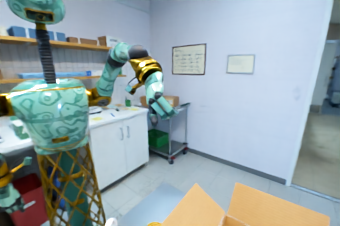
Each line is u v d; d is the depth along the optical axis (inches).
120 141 74.50
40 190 55.58
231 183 79.59
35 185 63.40
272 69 71.23
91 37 79.67
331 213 61.80
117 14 88.47
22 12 20.03
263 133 79.20
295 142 71.65
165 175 86.26
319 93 197.42
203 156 104.14
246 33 74.48
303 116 67.66
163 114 12.52
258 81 75.73
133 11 96.24
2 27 48.35
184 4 90.20
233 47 79.31
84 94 25.87
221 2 78.17
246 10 72.46
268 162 80.56
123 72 98.19
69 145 26.97
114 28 88.52
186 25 92.24
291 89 68.51
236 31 76.91
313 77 63.05
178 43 98.06
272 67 71.07
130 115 75.66
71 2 70.30
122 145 75.83
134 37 100.09
